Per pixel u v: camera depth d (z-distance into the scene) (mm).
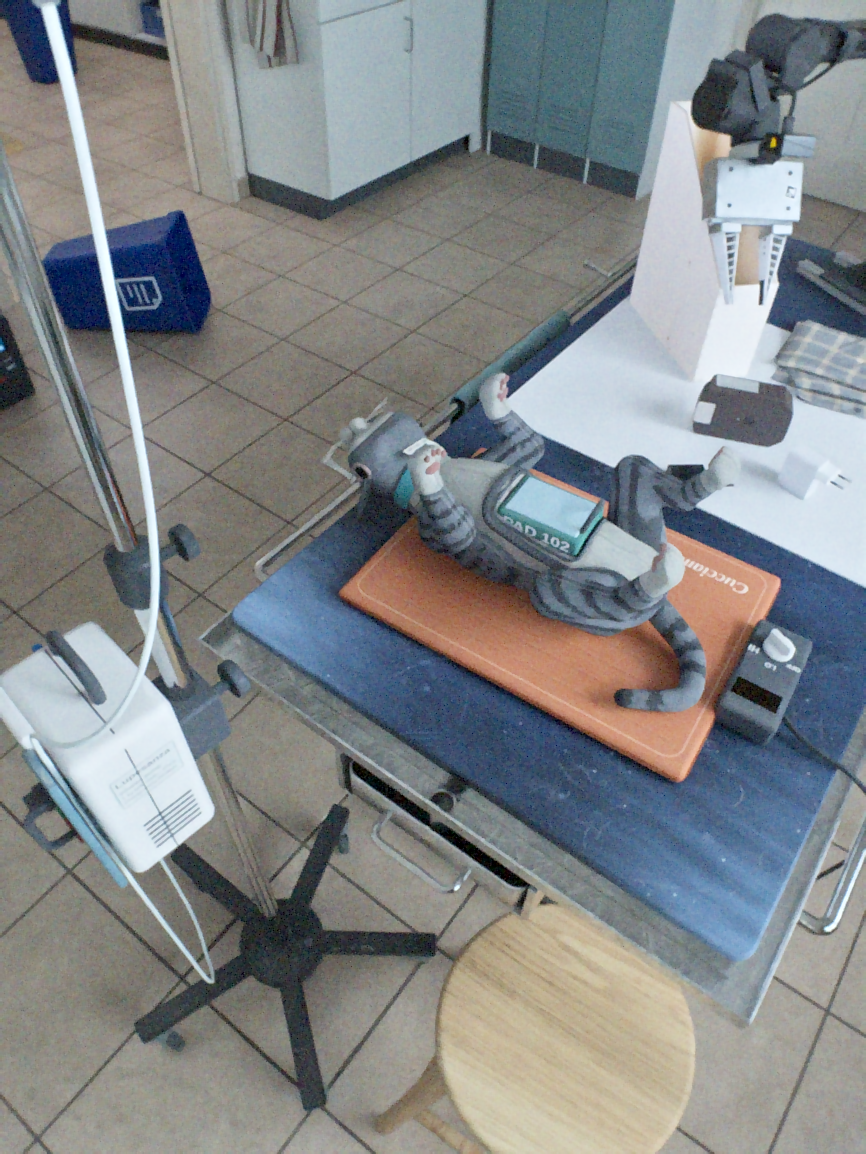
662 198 1146
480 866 771
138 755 623
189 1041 1248
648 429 1085
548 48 3171
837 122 3219
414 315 2694
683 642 791
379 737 812
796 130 3344
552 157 3482
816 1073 1235
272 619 857
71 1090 1194
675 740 752
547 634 832
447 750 758
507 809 726
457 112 3407
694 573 894
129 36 4538
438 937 1371
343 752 817
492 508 811
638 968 922
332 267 2903
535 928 951
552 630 836
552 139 3405
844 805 769
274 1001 1293
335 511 1039
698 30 3069
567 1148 801
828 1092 1216
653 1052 863
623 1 2894
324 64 2693
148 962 1326
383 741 812
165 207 3217
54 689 627
